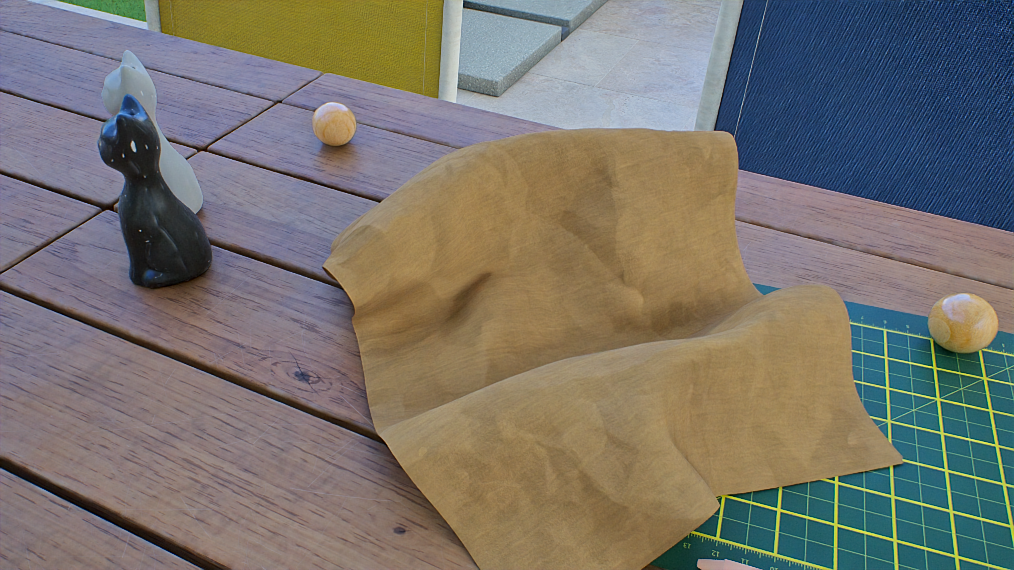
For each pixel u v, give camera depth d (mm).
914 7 752
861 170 826
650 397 364
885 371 466
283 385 456
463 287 500
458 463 375
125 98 481
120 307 506
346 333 490
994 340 488
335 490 401
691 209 496
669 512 346
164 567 368
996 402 449
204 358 472
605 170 482
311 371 465
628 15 2956
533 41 2621
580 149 483
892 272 542
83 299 512
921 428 434
